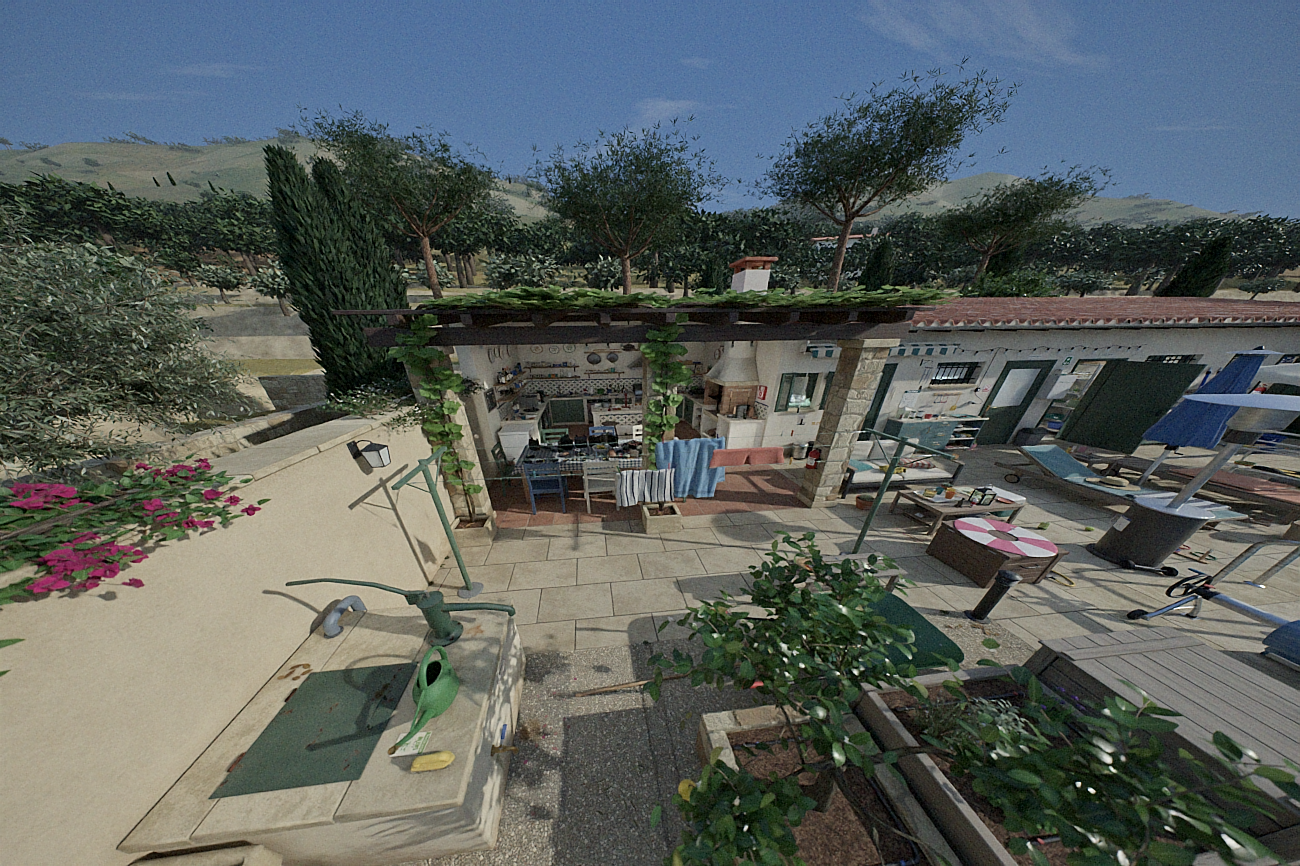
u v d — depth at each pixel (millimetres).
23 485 1075
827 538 3724
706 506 4451
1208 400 2628
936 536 3336
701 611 1132
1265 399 2484
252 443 6161
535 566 3335
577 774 1750
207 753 1294
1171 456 5968
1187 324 5198
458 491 3680
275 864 1142
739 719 1660
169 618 1240
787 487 4969
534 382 8549
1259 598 2822
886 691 1692
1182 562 3270
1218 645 2414
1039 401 6303
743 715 1678
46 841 937
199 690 1313
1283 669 2235
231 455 1790
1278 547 3471
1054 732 770
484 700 1472
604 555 3489
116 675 1096
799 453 5994
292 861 1311
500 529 3982
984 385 5998
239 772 1232
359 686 1531
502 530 3961
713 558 3419
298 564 1786
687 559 3408
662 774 1745
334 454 2097
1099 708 751
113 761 1074
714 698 2105
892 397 5908
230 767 1241
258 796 1170
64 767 978
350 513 2192
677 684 2193
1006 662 2310
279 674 1596
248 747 1312
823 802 1324
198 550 1347
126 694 1115
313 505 1911
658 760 1803
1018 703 1632
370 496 2400
